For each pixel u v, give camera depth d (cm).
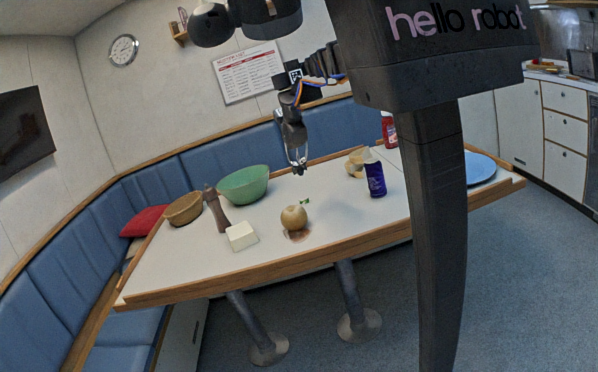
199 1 146.8
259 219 104.2
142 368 85.0
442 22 12.8
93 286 126.0
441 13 12.6
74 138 149.6
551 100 130.7
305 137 73.5
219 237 100.3
